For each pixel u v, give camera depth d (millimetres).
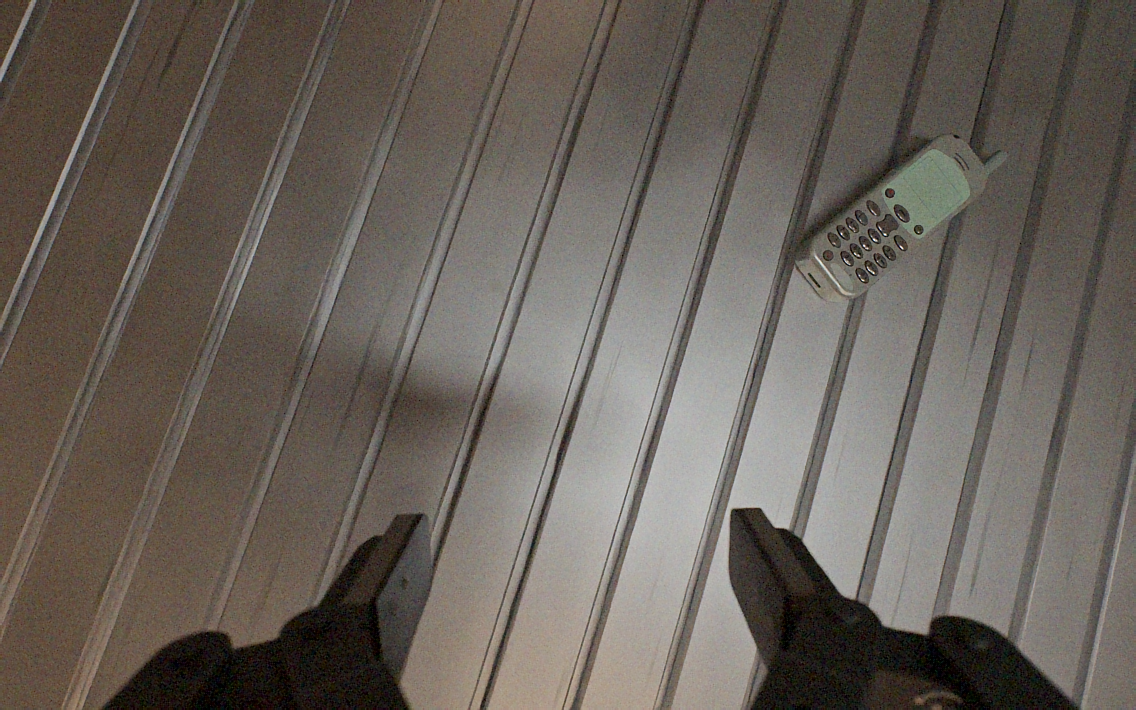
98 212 331
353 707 75
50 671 312
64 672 312
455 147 355
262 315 336
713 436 358
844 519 363
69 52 336
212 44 345
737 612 352
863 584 369
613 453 351
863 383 371
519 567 352
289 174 344
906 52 391
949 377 377
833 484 364
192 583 322
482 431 344
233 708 91
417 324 357
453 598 336
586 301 356
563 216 359
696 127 372
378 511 335
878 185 358
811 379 367
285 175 344
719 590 351
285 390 335
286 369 336
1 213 326
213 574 324
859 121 384
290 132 352
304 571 328
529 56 364
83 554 318
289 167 344
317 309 342
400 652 119
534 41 365
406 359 355
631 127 367
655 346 359
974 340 380
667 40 374
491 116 371
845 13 389
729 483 360
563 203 359
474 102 358
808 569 121
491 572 339
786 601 107
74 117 334
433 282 360
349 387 338
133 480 323
